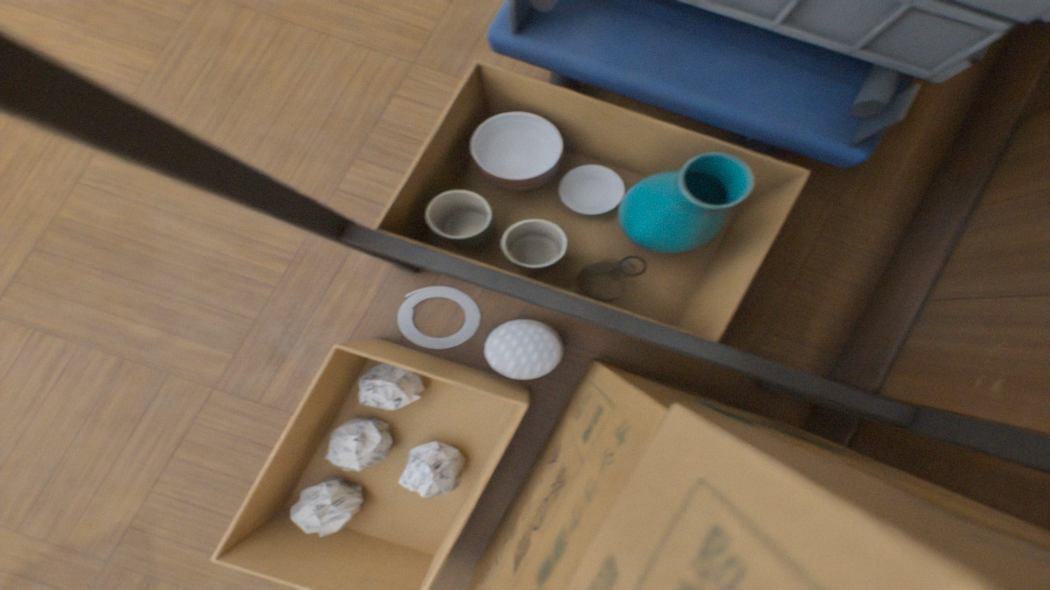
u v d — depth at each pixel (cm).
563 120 42.2
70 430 47.0
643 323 28.8
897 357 42.3
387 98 49.5
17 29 49.0
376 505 46.8
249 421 47.4
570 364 48.5
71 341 47.5
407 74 49.7
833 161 36.3
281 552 39.9
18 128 48.5
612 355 48.6
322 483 43.4
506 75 37.5
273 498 42.2
